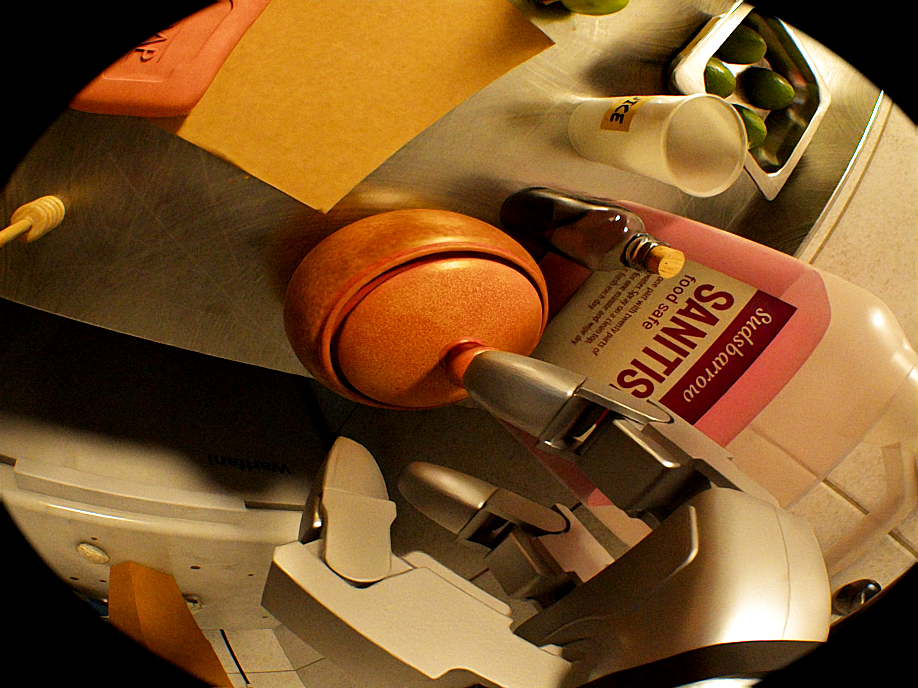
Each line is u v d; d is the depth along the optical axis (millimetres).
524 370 125
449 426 496
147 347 570
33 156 96
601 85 199
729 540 60
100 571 296
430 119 179
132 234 150
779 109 246
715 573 53
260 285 199
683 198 285
